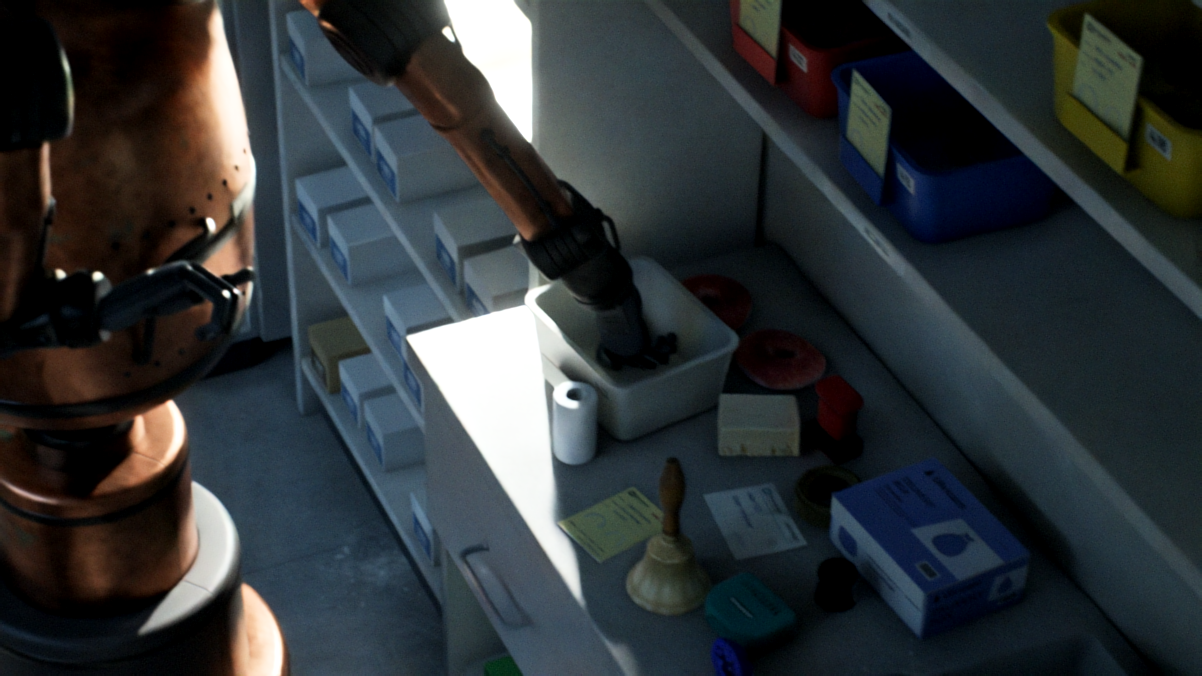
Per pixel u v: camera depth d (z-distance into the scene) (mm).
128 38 2313
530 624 2550
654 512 2476
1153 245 1792
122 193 2264
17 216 1894
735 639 2314
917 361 2611
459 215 3135
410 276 3628
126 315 2059
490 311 3024
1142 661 2328
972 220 2158
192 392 4036
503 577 2618
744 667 2257
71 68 2258
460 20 2983
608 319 2524
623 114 2690
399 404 3715
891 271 2615
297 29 3489
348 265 3581
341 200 3647
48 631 2645
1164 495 1908
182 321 2389
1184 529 1877
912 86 2274
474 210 3144
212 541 2764
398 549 3749
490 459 2538
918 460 2552
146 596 2677
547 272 2420
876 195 2170
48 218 1974
